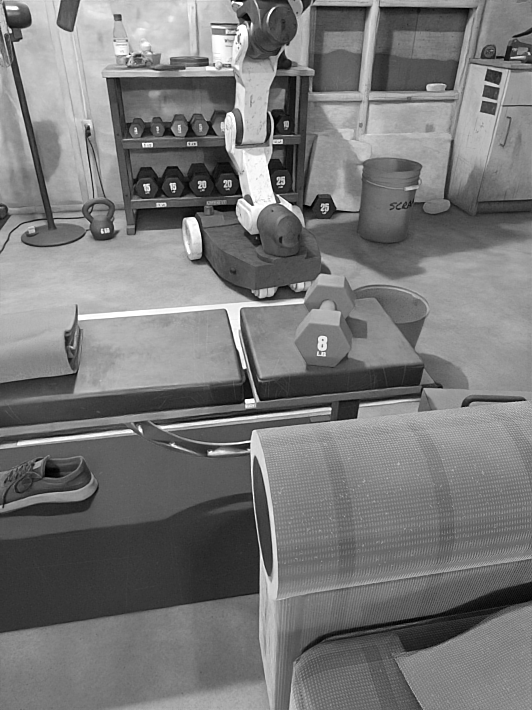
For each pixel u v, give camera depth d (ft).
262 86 6.604
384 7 9.331
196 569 3.585
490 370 5.652
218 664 3.075
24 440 4.656
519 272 7.825
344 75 9.838
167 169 9.314
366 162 8.709
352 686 1.709
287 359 3.168
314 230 9.280
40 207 9.904
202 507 4.036
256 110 6.802
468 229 9.387
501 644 1.606
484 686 1.506
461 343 6.114
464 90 9.911
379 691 1.700
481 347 6.043
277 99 9.536
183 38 8.772
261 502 1.958
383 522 1.728
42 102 8.971
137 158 9.720
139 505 4.047
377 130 10.157
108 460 4.452
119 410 2.960
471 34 9.480
